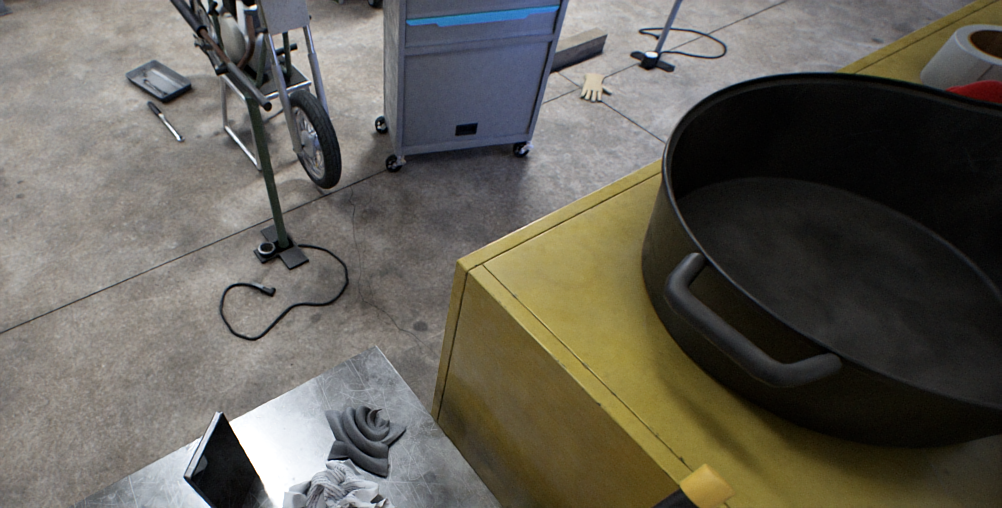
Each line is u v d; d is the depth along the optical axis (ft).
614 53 9.250
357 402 2.345
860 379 1.128
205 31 7.220
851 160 1.772
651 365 1.493
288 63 6.802
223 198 7.390
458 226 7.042
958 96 1.564
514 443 1.997
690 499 1.022
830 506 1.276
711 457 1.346
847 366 1.120
